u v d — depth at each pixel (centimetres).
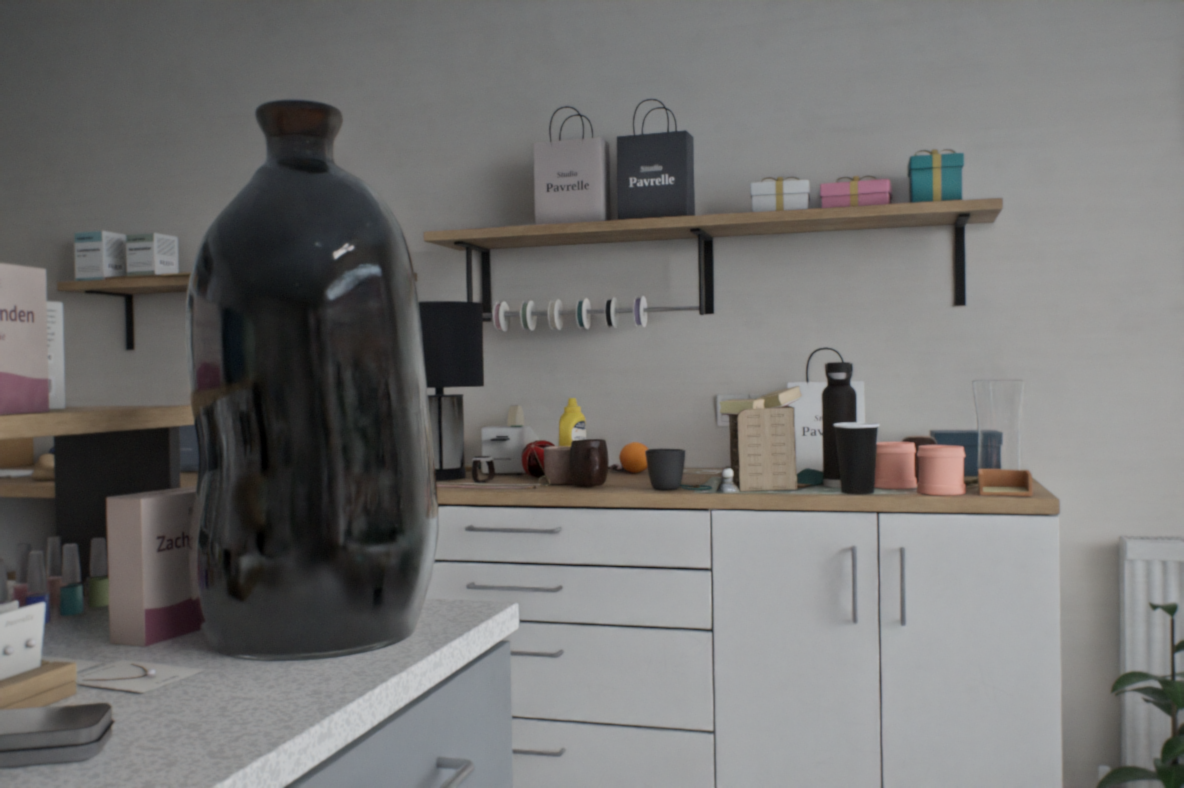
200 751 73.0
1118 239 255.6
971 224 264.5
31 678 82.4
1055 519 203.3
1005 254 262.5
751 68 278.5
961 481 213.0
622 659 227.1
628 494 226.0
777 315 277.9
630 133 287.6
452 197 302.0
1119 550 253.6
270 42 316.9
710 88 281.5
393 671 92.1
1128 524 256.2
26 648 84.4
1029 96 260.4
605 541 227.6
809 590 216.1
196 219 324.9
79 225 336.6
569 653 230.3
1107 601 257.8
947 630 209.0
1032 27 259.9
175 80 326.0
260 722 79.0
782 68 276.3
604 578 227.8
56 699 84.7
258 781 71.0
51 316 118.8
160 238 314.0
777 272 277.7
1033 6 259.7
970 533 207.5
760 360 279.3
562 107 274.5
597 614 228.4
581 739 229.9
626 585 226.5
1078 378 258.6
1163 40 252.1
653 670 225.3
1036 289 260.8
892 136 269.2
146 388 331.0
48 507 323.1
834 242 273.6
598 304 291.0
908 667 211.2
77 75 335.7
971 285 264.8
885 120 269.6
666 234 274.3
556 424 294.9
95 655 99.3
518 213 296.7
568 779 230.9
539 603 231.9
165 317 328.6
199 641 103.9
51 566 120.4
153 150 328.6
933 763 210.2
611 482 249.2
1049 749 204.4
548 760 232.1
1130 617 247.9
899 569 211.3
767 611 218.5
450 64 301.4
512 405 287.1
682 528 223.0
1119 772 220.1
